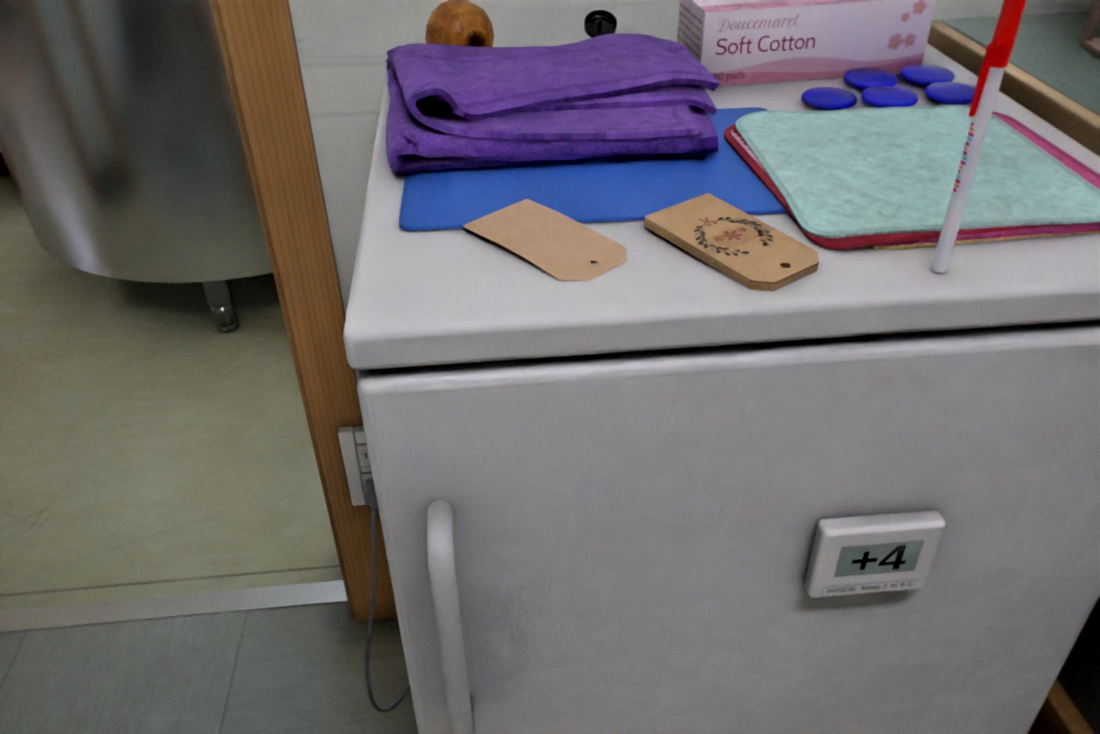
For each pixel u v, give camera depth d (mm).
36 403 1689
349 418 1049
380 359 433
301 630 1257
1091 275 456
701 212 502
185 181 1623
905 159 556
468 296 448
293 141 848
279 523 1426
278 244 909
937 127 598
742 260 461
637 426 474
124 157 1592
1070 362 477
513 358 442
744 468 499
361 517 1145
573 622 564
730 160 574
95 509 1458
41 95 1552
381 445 464
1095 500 544
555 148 558
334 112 847
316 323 969
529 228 499
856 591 551
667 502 509
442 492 488
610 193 537
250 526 1422
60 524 1432
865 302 443
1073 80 694
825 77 706
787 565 552
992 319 456
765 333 447
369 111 850
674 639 585
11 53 1523
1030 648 630
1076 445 514
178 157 1596
